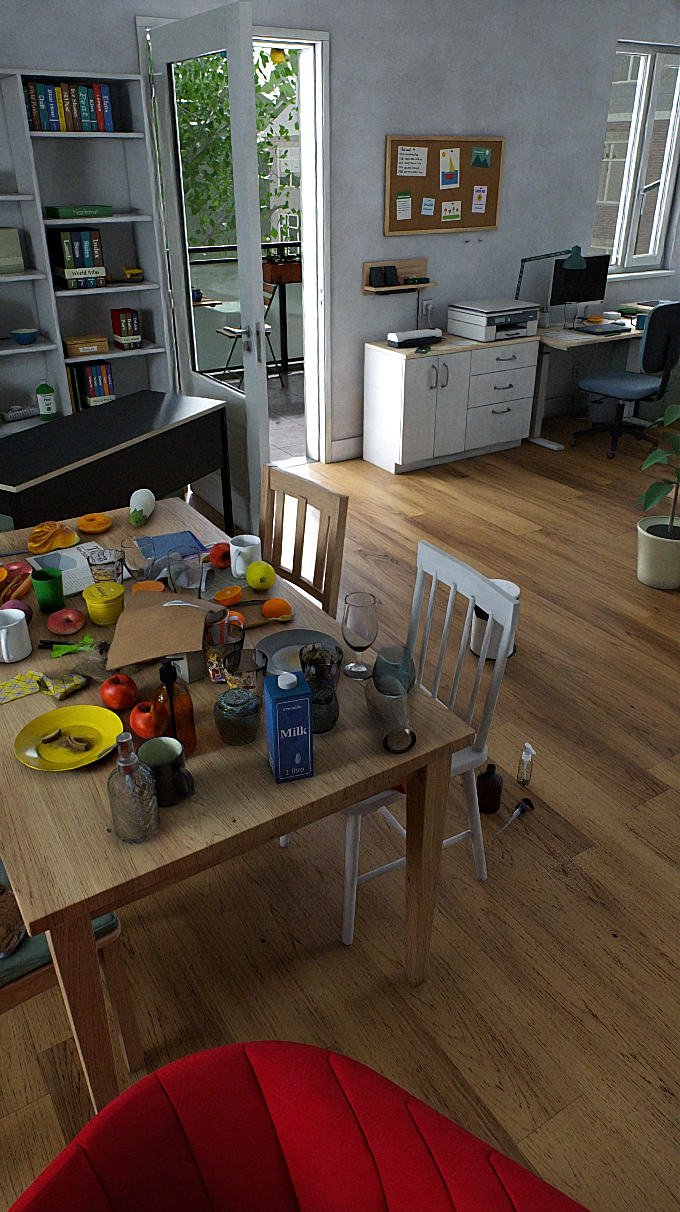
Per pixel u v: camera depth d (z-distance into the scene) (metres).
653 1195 1.565
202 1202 0.983
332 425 5.233
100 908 1.343
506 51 4.843
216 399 4.202
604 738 2.796
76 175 3.869
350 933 2.047
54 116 3.523
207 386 4.258
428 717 1.652
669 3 5.330
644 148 5.772
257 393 3.796
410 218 4.926
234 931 2.101
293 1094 0.997
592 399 6.012
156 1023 1.878
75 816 1.405
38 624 1.984
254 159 3.368
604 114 5.405
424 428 5.024
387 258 4.967
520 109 5.050
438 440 5.122
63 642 1.879
